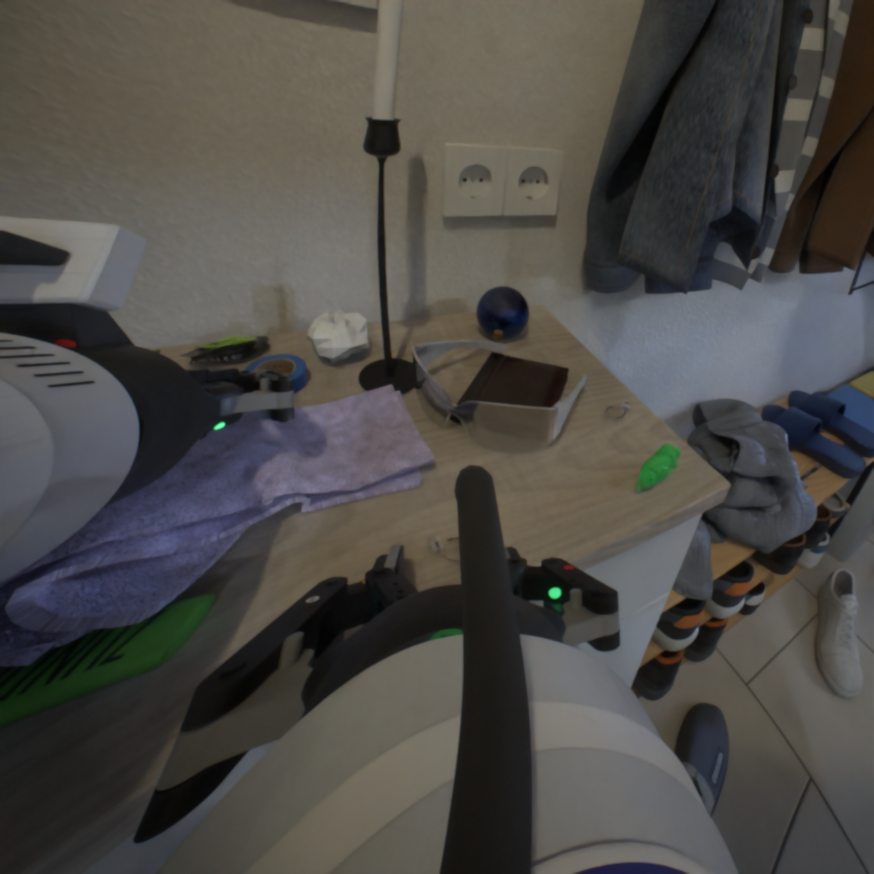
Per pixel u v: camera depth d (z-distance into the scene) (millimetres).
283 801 53
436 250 491
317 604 144
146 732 158
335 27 342
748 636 963
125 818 149
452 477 299
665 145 466
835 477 895
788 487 717
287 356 349
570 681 71
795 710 818
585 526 285
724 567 653
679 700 807
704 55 427
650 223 488
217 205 339
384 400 331
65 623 165
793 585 1121
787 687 857
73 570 171
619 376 762
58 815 146
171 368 171
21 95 272
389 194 434
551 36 468
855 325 1323
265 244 374
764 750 751
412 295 493
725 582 717
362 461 272
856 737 794
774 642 954
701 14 399
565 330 540
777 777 723
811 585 1125
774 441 775
